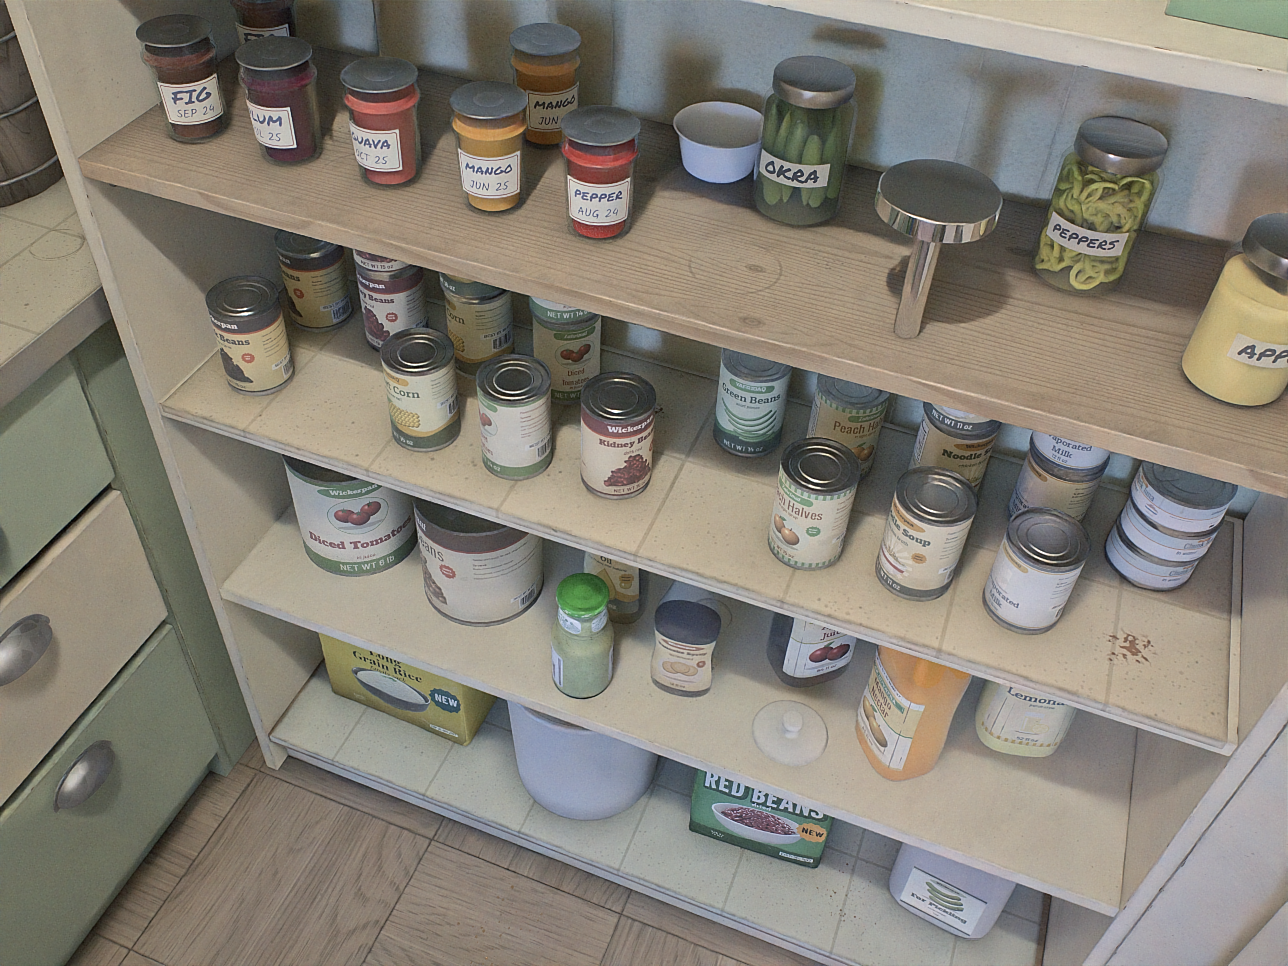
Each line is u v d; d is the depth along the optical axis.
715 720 1.409
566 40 1.078
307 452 1.257
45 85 1.040
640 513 1.206
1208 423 0.879
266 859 1.730
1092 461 1.116
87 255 1.254
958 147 1.099
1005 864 1.290
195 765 1.691
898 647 1.113
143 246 1.210
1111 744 1.405
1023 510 1.091
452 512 1.401
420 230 1.025
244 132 1.134
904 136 1.110
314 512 1.474
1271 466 0.848
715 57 1.128
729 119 1.121
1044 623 1.102
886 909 1.604
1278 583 1.059
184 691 1.609
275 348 1.287
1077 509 1.162
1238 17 0.704
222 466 1.457
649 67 1.161
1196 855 1.148
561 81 1.083
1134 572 1.153
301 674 1.818
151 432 1.413
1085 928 1.386
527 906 1.693
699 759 1.371
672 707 1.420
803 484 1.094
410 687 1.704
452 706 1.697
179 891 1.691
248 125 1.144
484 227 1.032
